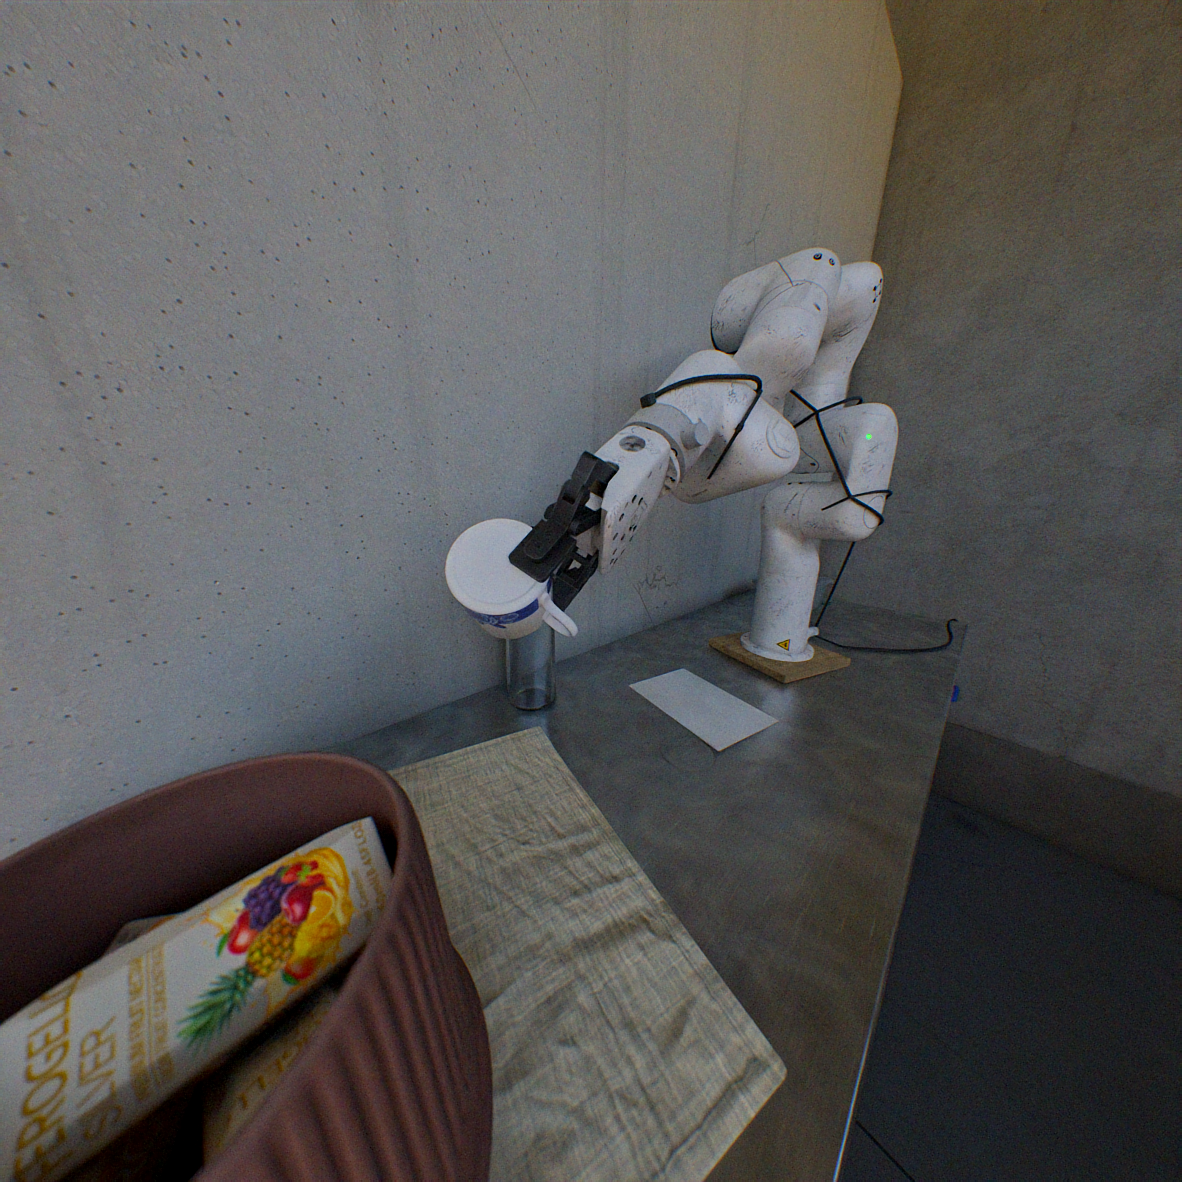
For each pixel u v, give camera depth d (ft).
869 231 4.236
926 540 4.472
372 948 0.337
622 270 1.970
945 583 4.404
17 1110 0.306
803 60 2.704
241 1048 0.407
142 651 1.072
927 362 4.228
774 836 1.066
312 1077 0.270
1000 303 3.764
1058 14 3.269
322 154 1.120
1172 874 3.498
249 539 1.181
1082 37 3.200
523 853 1.011
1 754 0.943
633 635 2.620
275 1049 0.396
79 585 0.973
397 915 0.370
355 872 0.486
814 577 2.025
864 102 3.504
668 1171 0.534
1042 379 3.641
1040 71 3.382
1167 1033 2.620
